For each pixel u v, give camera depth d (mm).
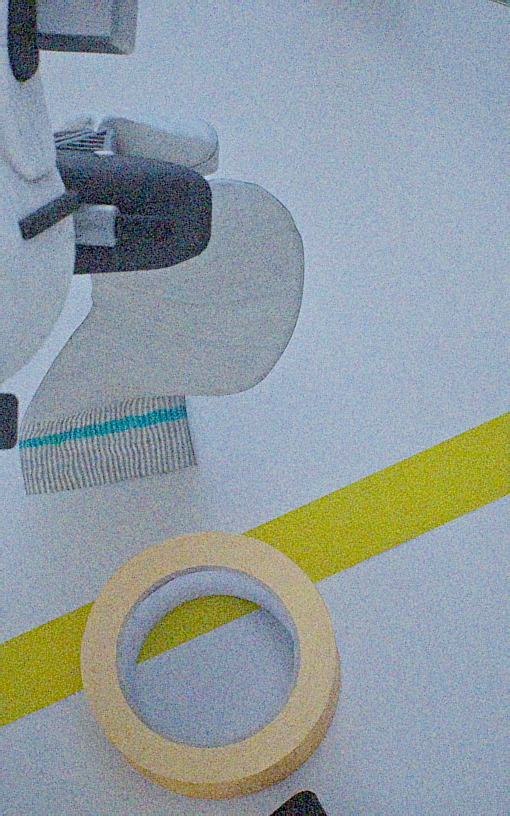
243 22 1208
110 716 1060
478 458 1134
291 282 947
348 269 1166
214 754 1052
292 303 955
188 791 1079
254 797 1096
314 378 1151
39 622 1127
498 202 1171
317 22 1205
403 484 1133
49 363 1163
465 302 1157
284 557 1075
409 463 1136
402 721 1101
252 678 1112
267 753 1050
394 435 1140
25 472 1142
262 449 1143
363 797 1092
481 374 1146
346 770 1096
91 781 1103
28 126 587
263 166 1185
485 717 1099
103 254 658
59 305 610
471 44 1196
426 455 1136
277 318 957
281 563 1075
